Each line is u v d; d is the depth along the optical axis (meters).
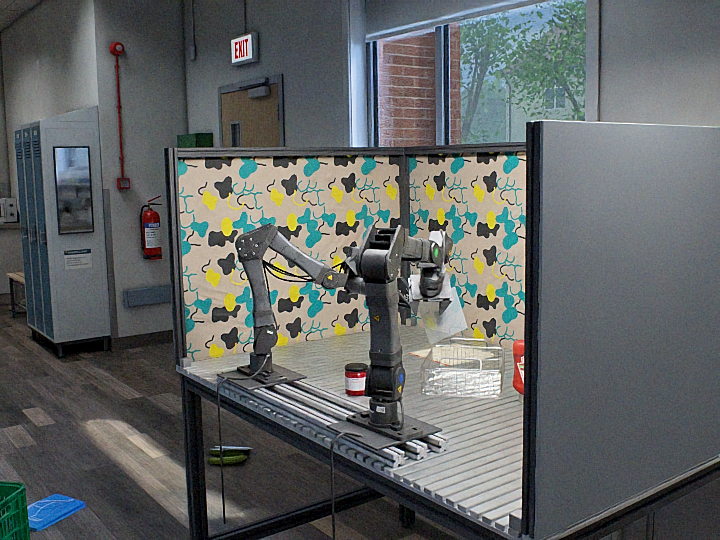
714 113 2.734
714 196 1.505
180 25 6.273
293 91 5.011
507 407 1.974
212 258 2.511
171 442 4.104
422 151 2.826
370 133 4.576
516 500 1.438
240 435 4.198
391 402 1.709
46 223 5.809
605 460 1.364
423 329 2.934
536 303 1.223
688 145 1.431
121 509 3.293
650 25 2.906
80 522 3.171
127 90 6.064
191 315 2.485
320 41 4.708
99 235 6.061
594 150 1.260
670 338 1.455
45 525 3.131
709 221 1.502
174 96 6.303
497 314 2.636
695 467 1.583
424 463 1.615
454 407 1.991
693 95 2.793
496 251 2.612
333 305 2.821
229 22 5.638
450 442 1.734
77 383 5.265
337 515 3.212
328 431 1.786
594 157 1.262
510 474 1.547
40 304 6.198
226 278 2.548
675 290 1.449
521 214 2.506
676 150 1.407
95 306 6.096
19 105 8.051
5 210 8.340
